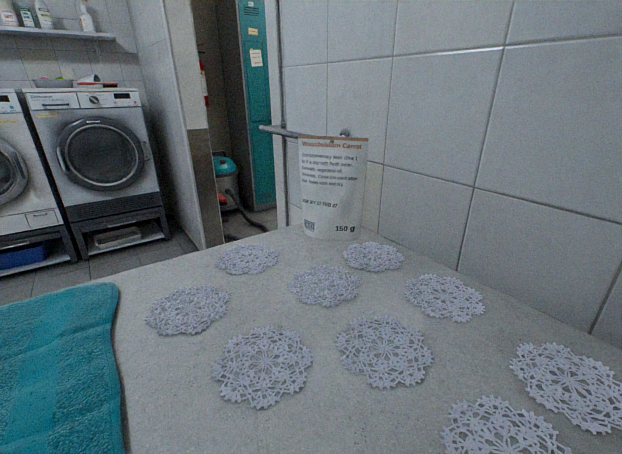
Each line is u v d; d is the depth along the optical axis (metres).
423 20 0.514
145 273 0.505
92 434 0.263
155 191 2.398
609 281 0.398
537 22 0.394
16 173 1.881
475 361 0.340
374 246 0.582
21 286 2.011
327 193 0.582
